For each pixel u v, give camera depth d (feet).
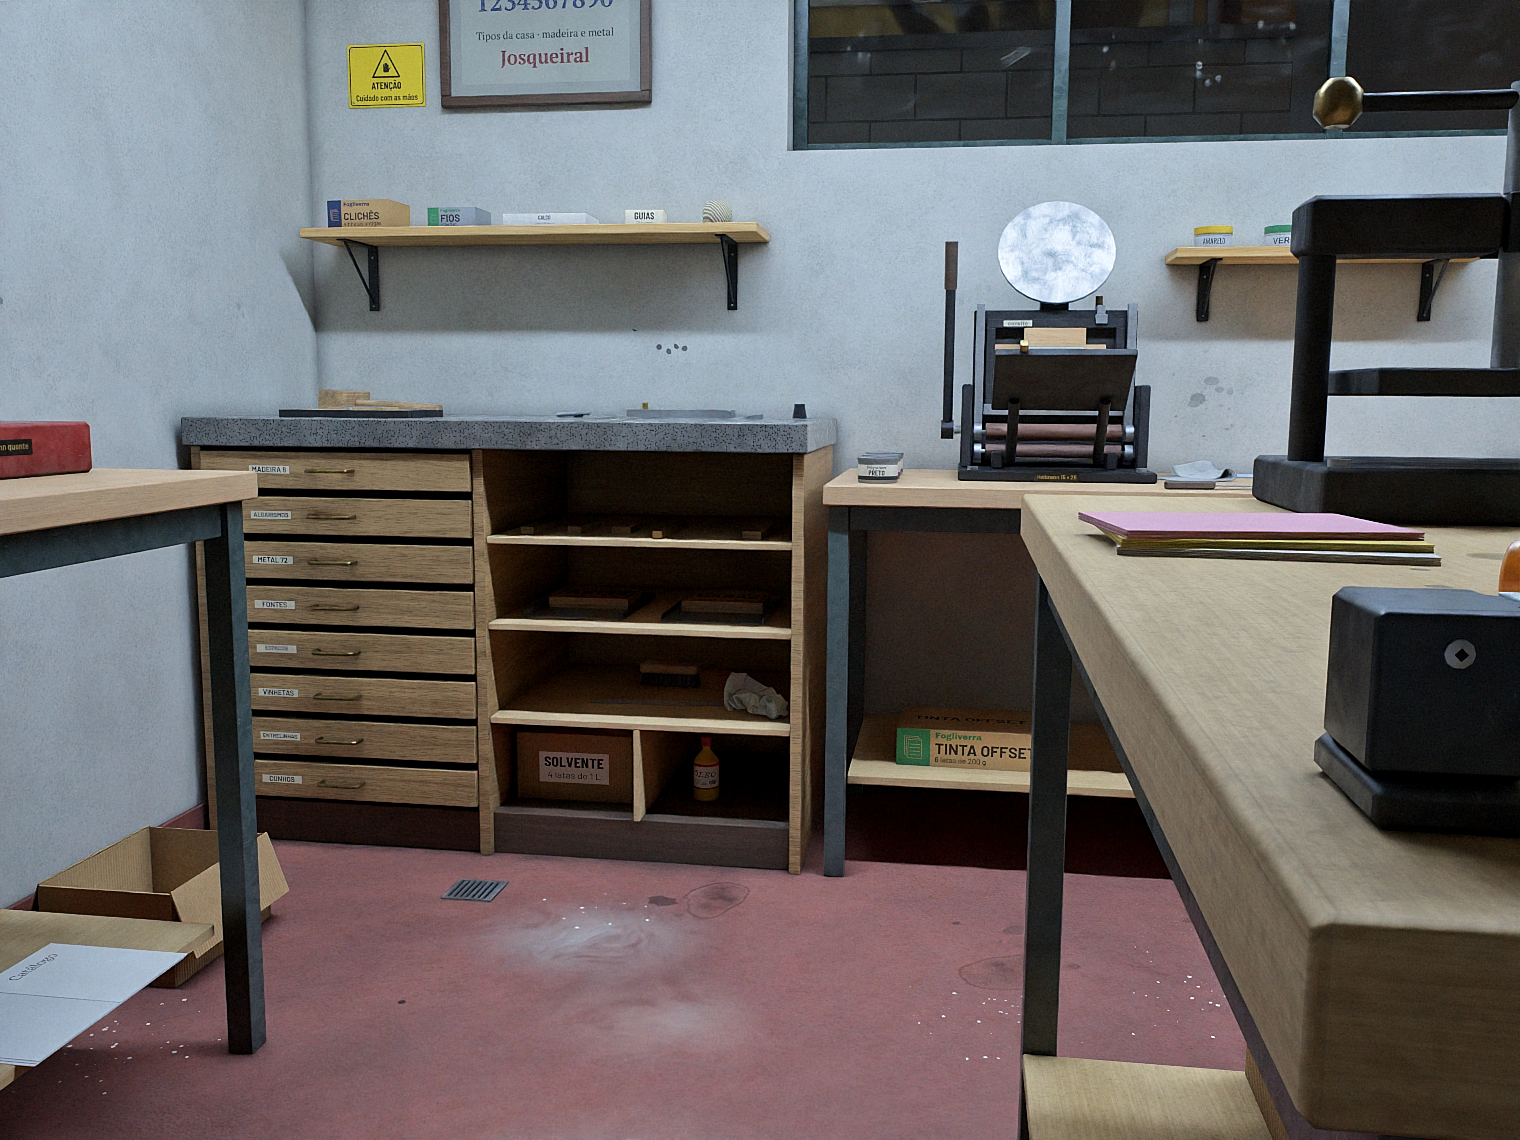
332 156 10.562
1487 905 0.926
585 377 10.481
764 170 10.059
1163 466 9.895
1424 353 9.517
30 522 4.533
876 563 10.320
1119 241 9.735
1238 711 1.498
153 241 8.564
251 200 9.735
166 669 8.829
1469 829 1.070
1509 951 0.883
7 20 7.207
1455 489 3.738
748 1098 5.868
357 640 8.841
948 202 9.884
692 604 9.201
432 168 10.450
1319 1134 1.209
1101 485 8.352
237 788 6.052
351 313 10.708
